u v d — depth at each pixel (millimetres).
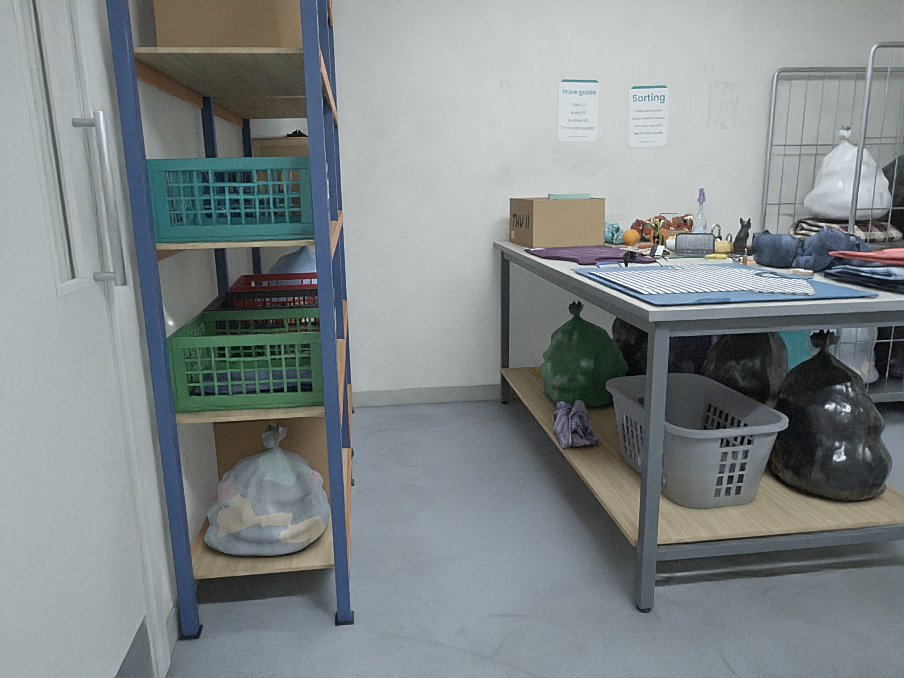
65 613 1197
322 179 1612
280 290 2486
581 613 1907
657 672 1676
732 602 1943
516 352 3717
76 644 1235
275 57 1630
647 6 3395
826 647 1752
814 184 3712
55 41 1259
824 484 2059
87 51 1374
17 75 1115
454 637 1818
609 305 2043
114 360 1489
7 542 1017
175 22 1696
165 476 1727
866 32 3560
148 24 1860
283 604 1974
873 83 3626
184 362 1764
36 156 1166
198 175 1992
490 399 3751
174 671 1711
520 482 2732
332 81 3208
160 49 1543
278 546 1898
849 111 3644
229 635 1843
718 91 3533
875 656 1717
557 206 3087
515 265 3608
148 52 1542
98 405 1389
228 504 1899
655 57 3455
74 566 1242
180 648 1795
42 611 1115
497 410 3581
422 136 3402
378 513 2501
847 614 1881
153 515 1705
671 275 2138
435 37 3305
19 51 1126
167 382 1676
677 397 2518
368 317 3573
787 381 2233
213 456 2400
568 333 3016
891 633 1801
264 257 3439
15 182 1092
